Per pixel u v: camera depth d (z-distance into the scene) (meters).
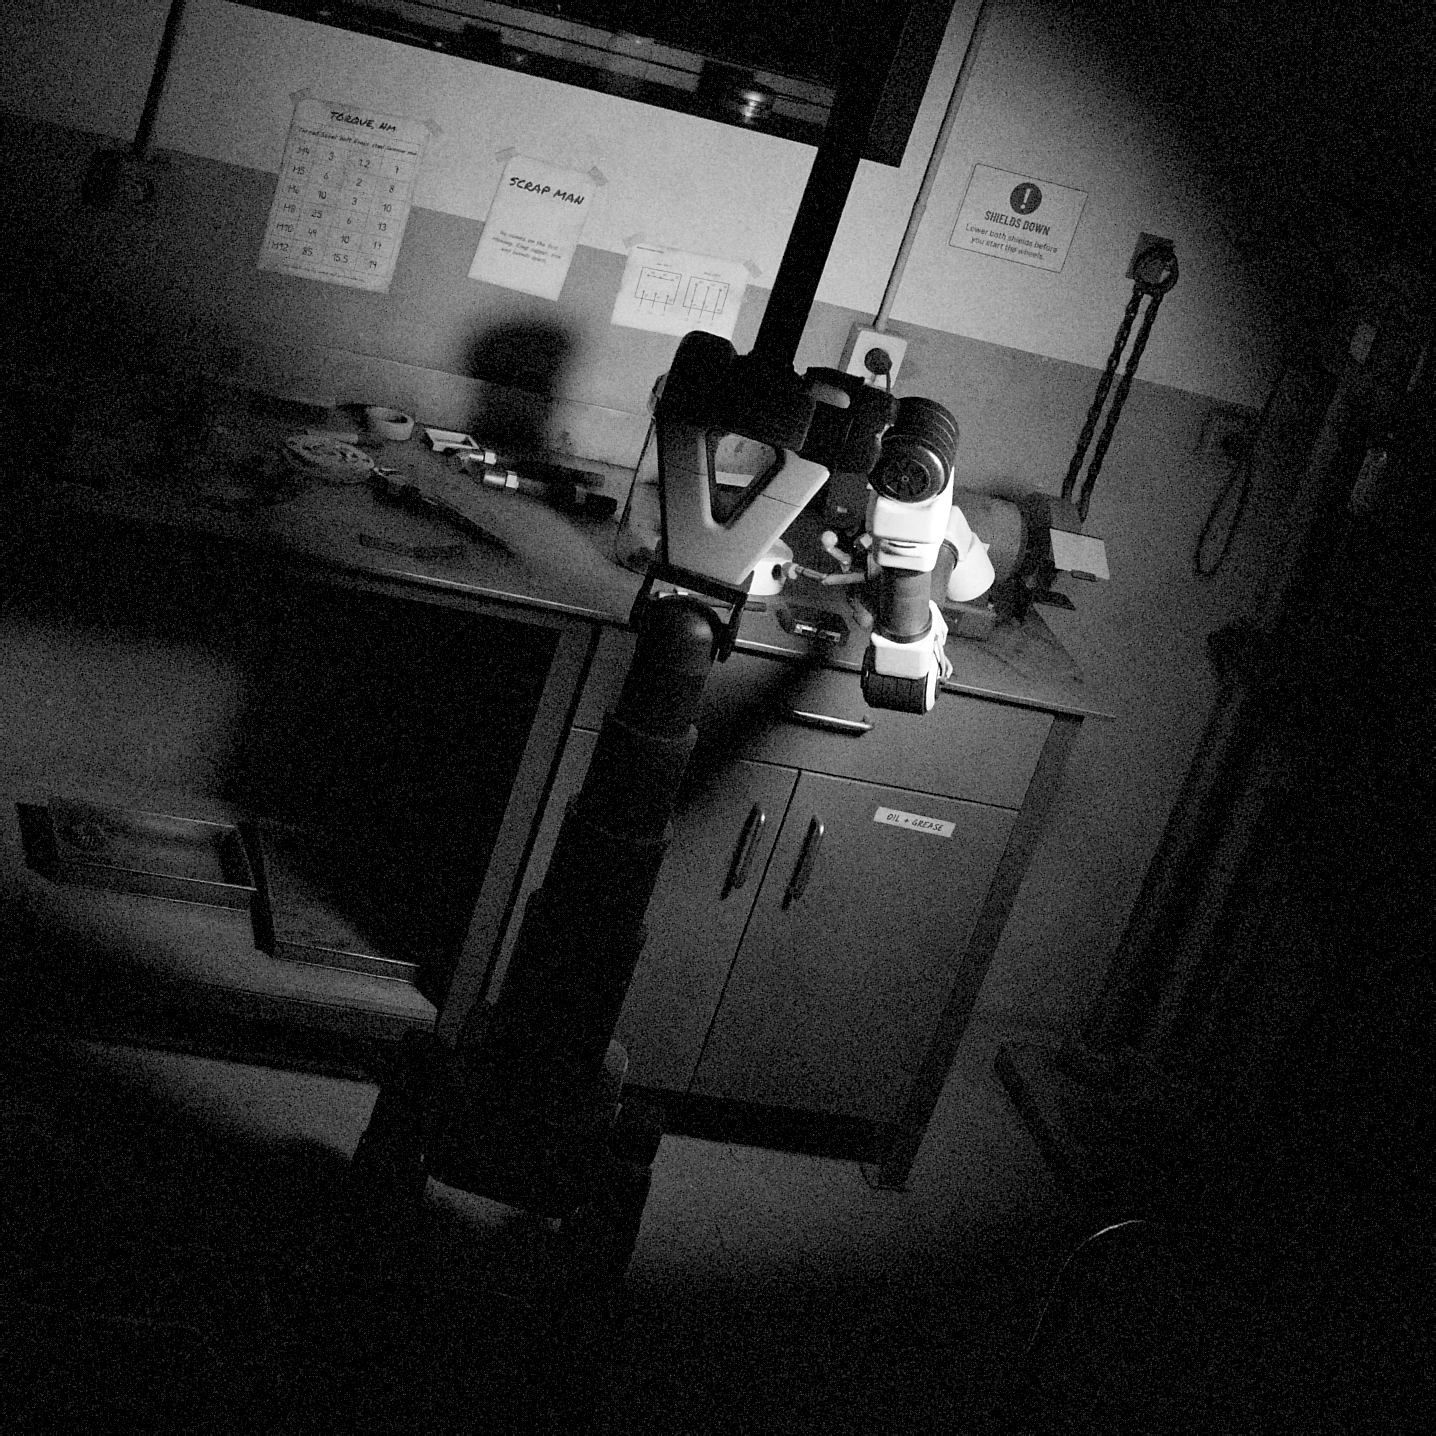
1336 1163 5.778
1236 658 5.284
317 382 5.133
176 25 4.856
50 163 4.922
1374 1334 5.329
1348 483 5.382
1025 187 5.291
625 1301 4.750
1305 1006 5.580
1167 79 5.266
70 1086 4.813
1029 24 5.174
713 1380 4.630
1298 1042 5.590
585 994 4.330
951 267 5.325
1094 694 5.013
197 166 4.976
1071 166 5.295
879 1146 5.412
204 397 4.689
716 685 4.813
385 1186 4.316
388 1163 4.336
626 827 4.261
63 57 4.857
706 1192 5.106
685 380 4.074
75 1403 2.725
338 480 4.843
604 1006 4.354
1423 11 5.312
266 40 4.916
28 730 5.313
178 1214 4.596
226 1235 4.586
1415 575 5.773
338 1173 4.827
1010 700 4.903
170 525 4.490
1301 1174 5.784
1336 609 5.767
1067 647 5.678
